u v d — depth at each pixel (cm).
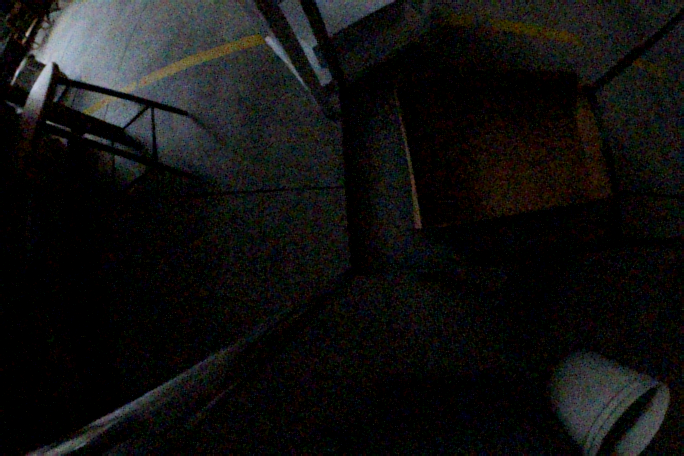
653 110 59.2
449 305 74.0
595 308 64.2
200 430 87.7
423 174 47.6
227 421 85.3
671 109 56.0
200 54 95.4
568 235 53.0
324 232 81.4
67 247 109.3
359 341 78.1
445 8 77.5
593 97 50.2
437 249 58.9
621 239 45.9
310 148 83.4
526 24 71.6
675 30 49.3
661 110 57.9
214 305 87.3
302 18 59.6
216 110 91.2
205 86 93.2
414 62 78.8
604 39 64.1
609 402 35.6
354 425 76.8
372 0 56.4
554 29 69.2
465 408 56.0
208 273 88.2
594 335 63.5
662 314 55.9
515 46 72.5
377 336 77.2
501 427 44.7
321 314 80.4
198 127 92.3
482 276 72.7
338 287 35.3
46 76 32.7
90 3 145.7
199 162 91.1
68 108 68.4
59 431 64.0
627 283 61.6
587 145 39.8
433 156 47.4
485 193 45.4
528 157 43.9
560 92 42.4
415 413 56.8
